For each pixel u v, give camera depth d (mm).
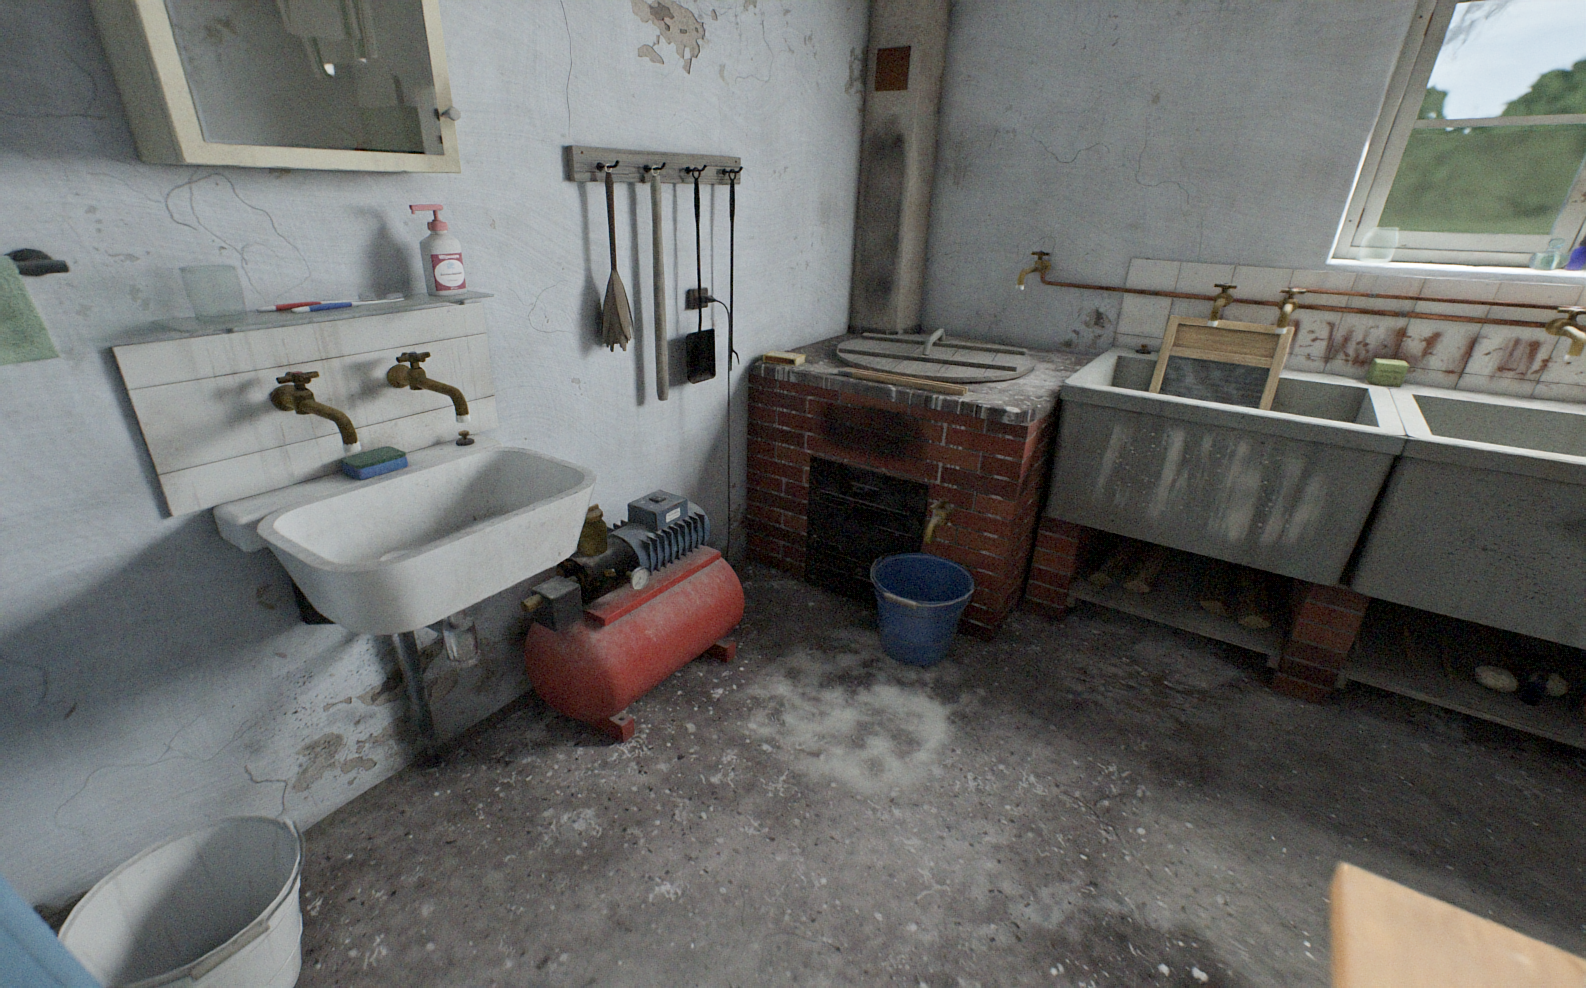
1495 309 1947
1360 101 1974
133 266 1056
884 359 2318
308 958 1261
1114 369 2377
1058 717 1882
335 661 1457
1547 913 1399
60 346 1016
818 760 1724
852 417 2201
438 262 1334
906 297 2736
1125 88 2260
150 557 1159
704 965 1261
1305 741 1816
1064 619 2320
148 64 922
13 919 880
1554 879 1470
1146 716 1891
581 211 1673
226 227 1134
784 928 1327
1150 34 2182
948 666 2078
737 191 2104
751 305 2300
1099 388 1958
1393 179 2100
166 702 1231
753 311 2316
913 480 2147
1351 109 1988
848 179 2577
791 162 2280
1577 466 1480
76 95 970
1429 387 2050
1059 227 2495
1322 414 2109
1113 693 1977
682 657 1848
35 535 1043
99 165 1003
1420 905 552
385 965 1251
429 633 1621
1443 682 1871
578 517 1333
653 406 2043
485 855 1457
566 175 1616
